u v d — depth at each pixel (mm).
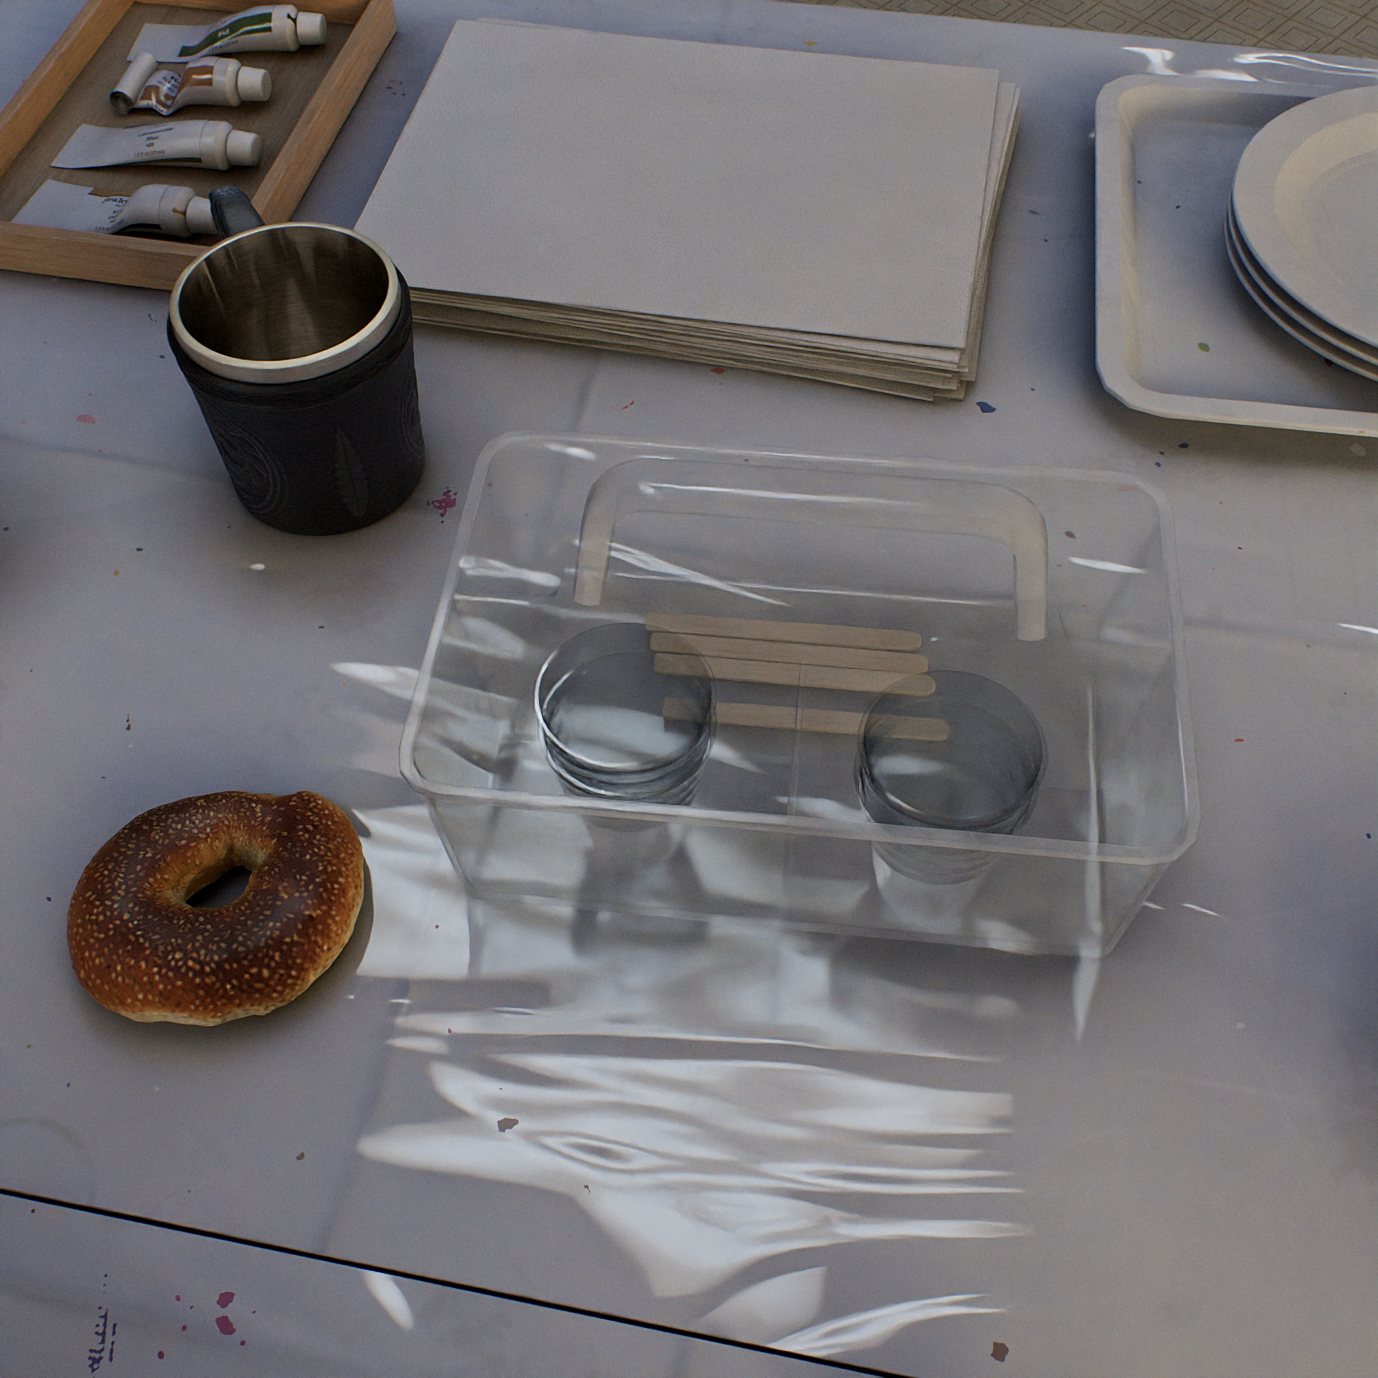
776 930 592
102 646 676
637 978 581
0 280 821
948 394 760
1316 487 725
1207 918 593
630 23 959
